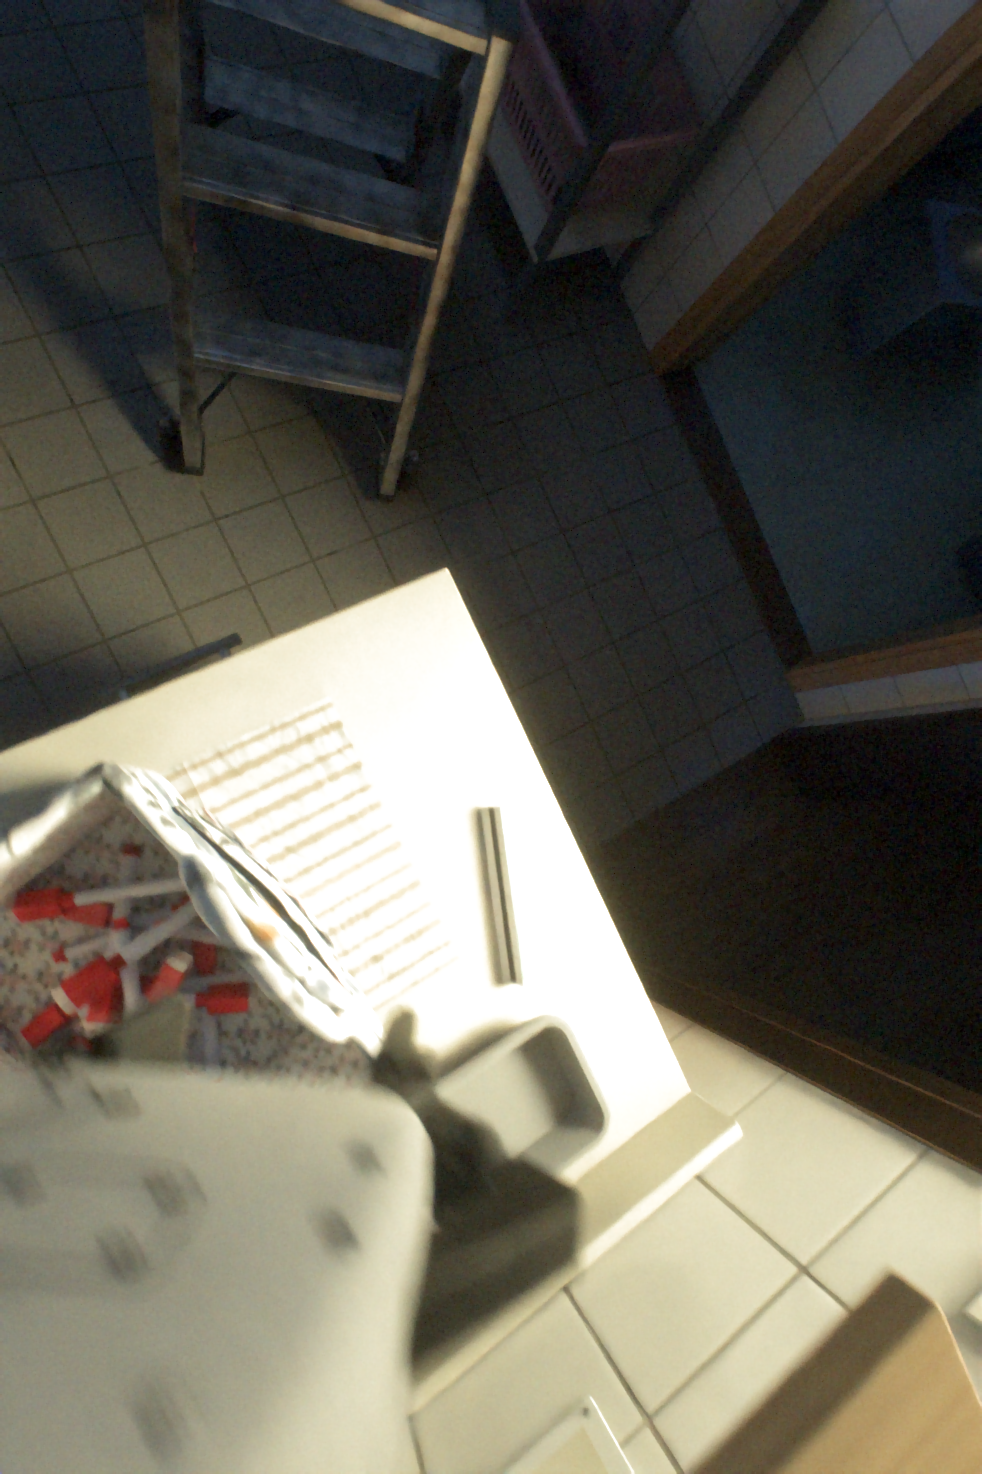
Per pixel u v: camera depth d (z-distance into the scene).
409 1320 0.094
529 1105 0.627
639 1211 0.582
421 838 0.611
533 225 1.410
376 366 1.213
